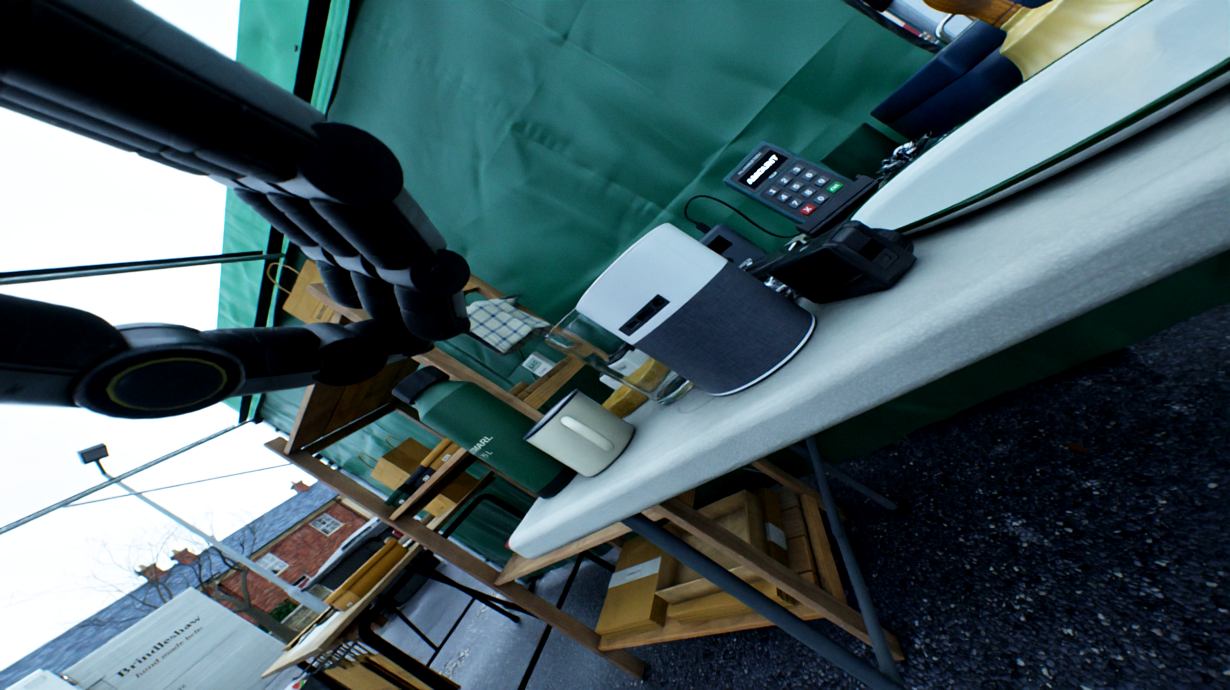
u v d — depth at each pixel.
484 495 1.197
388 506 0.935
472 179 0.897
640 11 0.655
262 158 0.072
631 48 0.681
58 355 0.075
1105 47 0.245
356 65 0.859
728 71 0.656
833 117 0.647
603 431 0.327
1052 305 0.141
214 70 0.062
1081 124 0.182
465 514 1.116
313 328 0.130
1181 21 0.194
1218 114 0.129
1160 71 0.168
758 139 0.690
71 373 0.077
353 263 0.123
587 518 0.302
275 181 0.079
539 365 0.832
